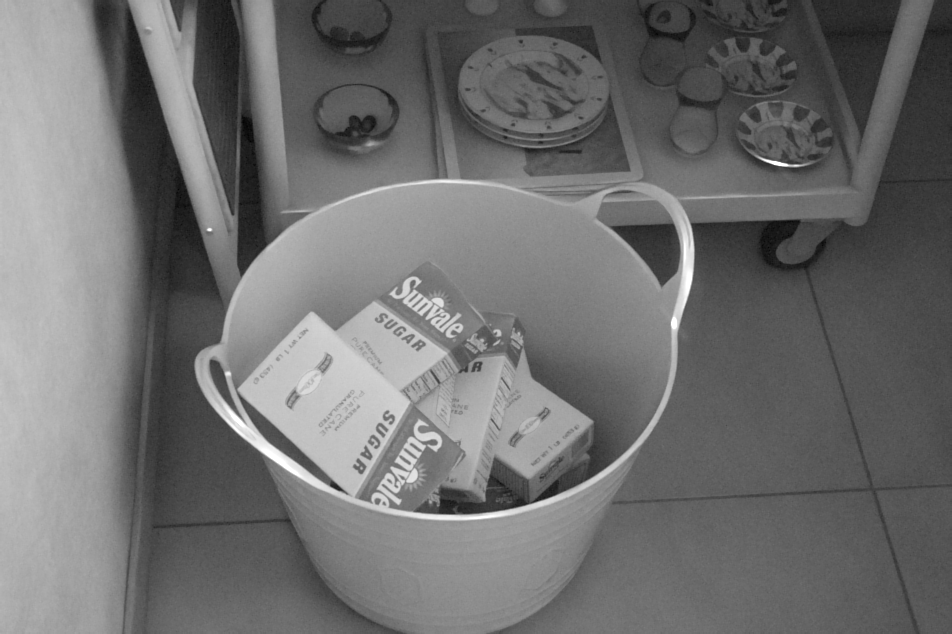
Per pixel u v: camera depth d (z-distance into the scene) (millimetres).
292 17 1892
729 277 1805
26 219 1046
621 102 1792
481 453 1368
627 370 1455
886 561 1551
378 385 1274
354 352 1277
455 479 1357
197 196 1468
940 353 1741
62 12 1210
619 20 1917
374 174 1712
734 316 1765
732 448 1638
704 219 1703
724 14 1925
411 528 1237
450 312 1337
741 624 1495
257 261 1388
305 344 1273
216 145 1514
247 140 1911
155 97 1763
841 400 1689
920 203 1904
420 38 1876
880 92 1600
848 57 2090
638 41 1891
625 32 1901
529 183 1694
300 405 1268
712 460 1626
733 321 1759
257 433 1260
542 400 1443
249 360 1387
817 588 1527
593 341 1501
